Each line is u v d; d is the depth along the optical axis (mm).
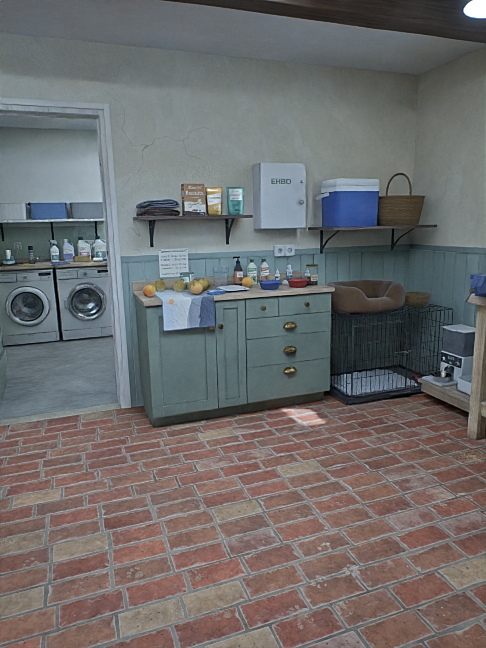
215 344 3106
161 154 3253
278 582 1768
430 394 3422
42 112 2974
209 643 1520
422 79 3775
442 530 2044
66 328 5524
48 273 5344
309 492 2352
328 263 3840
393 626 1567
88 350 5123
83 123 5353
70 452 2821
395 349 4231
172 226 3366
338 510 2203
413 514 2158
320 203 3728
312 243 3768
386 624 1575
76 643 1529
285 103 3485
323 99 3576
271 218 3440
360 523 2105
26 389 3933
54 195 5746
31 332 5402
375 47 3190
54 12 2565
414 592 1707
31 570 1858
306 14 2309
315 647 1496
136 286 3330
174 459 2710
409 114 3853
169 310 2939
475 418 2843
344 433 2995
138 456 2755
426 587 1729
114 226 3214
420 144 3862
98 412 3417
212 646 1507
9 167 5530
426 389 3457
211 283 3514
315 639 1525
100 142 3159
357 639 1521
